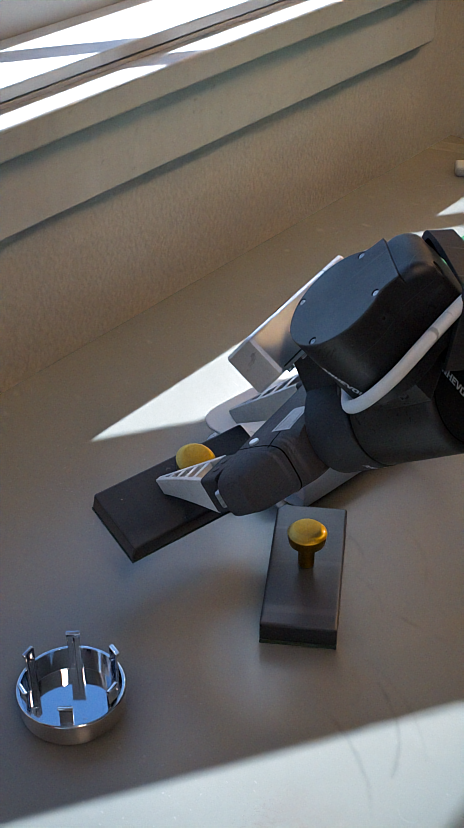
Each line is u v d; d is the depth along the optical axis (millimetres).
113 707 626
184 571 738
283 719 641
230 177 1130
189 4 1045
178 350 951
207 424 826
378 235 1120
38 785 605
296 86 1136
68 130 895
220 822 587
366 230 1129
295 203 1236
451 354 552
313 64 1145
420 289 537
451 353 551
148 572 737
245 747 626
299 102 1175
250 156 1143
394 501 795
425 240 570
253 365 593
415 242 550
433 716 643
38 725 619
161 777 609
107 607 712
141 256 1068
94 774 611
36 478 815
